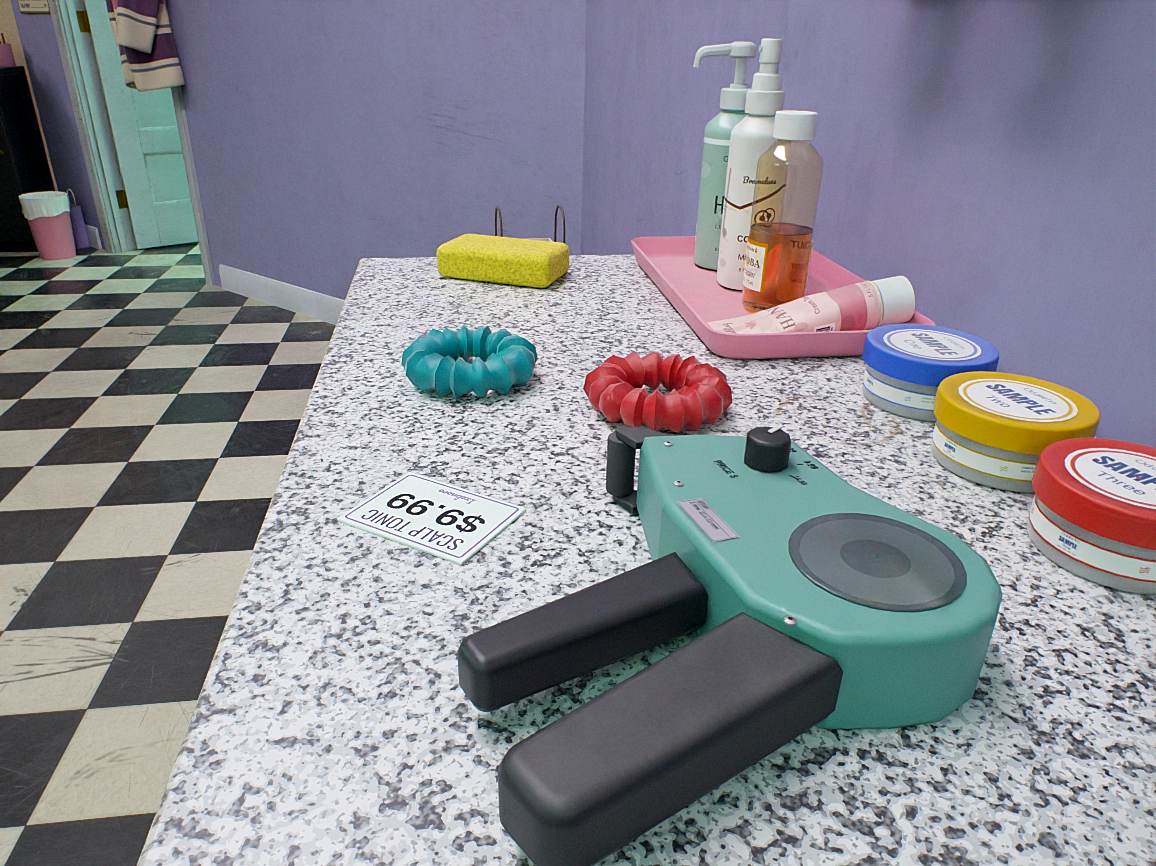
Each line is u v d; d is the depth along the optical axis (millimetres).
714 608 293
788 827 237
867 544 298
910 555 292
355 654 299
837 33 786
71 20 3784
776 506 321
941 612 264
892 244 704
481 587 337
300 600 327
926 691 264
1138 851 233
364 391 516
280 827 234
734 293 719
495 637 262
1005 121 554
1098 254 479
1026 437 399
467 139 2561
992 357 483
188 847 228
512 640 261
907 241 680
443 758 257
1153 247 441
